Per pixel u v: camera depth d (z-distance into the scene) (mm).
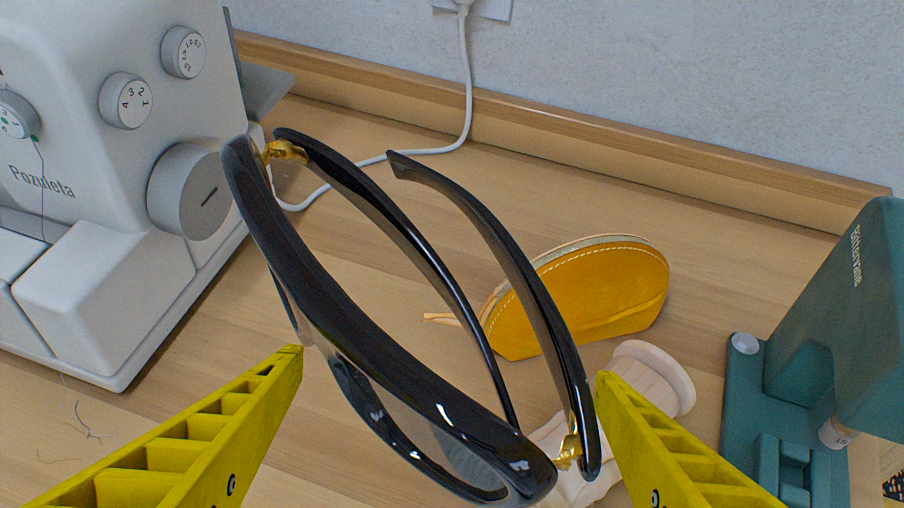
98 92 391
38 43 356
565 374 162
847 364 382
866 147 610
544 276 491
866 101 581
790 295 604
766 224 665
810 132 619
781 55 579
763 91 607
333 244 623
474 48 681
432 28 682
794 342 477
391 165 236
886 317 352
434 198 671
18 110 384
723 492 105
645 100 655
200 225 482
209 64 485
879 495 480
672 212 671
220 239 569
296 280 157
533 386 529
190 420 115
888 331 345
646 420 137
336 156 199
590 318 532
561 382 165
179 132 474
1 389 509
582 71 657
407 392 140
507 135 712
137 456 103
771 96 608
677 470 111
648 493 120
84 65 376
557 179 698
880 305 363
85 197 445
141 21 408
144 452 104
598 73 652
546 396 524
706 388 535
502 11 632
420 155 715
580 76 661
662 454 117
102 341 458
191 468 98
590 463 151
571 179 699
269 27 755
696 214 671
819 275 467
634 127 665
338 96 757
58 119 392
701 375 543
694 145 649
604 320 541
